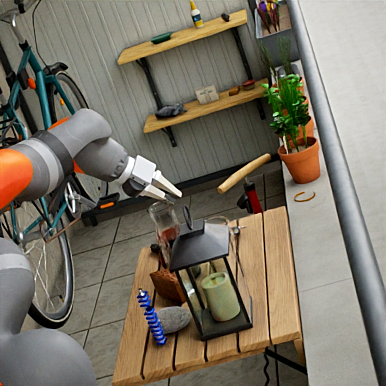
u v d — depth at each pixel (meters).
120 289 4.098
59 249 4.605
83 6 4.433
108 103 4.623
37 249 4.301
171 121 4.400
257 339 1.922
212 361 1.938
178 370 1.951
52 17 4.458
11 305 1.768
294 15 2.891
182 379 3.272
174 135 4.674
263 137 4.655
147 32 4.468
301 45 2.546
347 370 1.760
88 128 2.167
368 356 1.778
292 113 2.828
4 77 4.543
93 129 2.177
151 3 4.410
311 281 2.114
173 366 1.962
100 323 3.869
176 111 4.418
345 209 1.524
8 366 1.671
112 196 3.930
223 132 4.655
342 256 2.171
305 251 2.257
